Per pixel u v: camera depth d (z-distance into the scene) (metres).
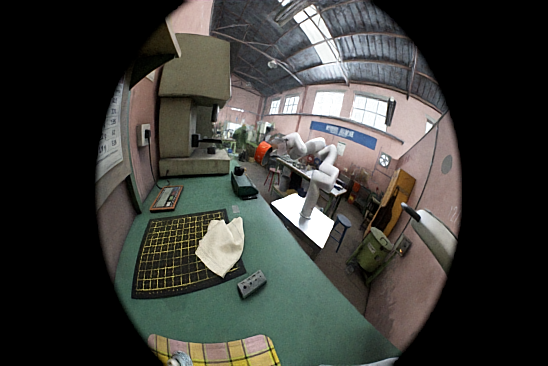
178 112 0.324
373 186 3.002
